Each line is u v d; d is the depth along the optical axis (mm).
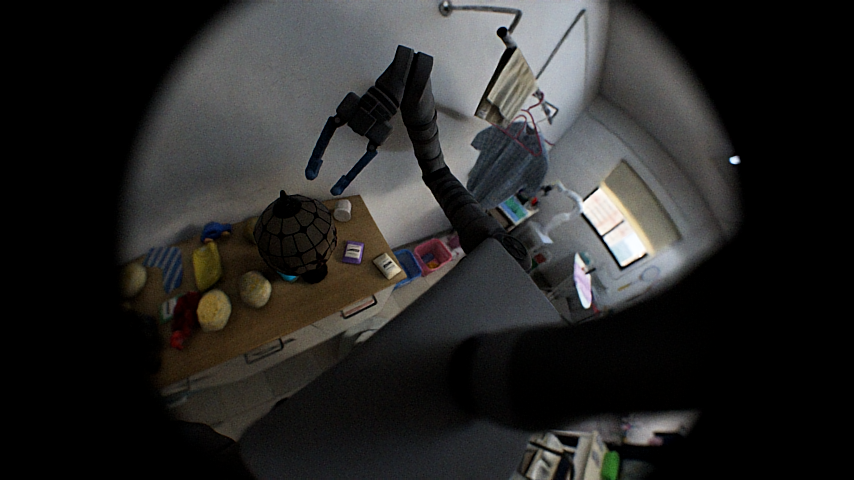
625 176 1187
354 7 157
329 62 253
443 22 267
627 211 1282
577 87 828
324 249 308
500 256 190
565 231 2071
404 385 77
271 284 375
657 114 524
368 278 542
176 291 180
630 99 696
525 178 776
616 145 1158
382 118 206
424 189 1085
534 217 2407
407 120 266
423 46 326
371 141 236
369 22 206
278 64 182
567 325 51
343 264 529
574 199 1399
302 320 371
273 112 267
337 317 573
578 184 1724
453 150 898
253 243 401
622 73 532
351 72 309
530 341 61
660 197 914
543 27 324
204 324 180
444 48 354
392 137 607
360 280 525
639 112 717
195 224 269
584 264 1796
